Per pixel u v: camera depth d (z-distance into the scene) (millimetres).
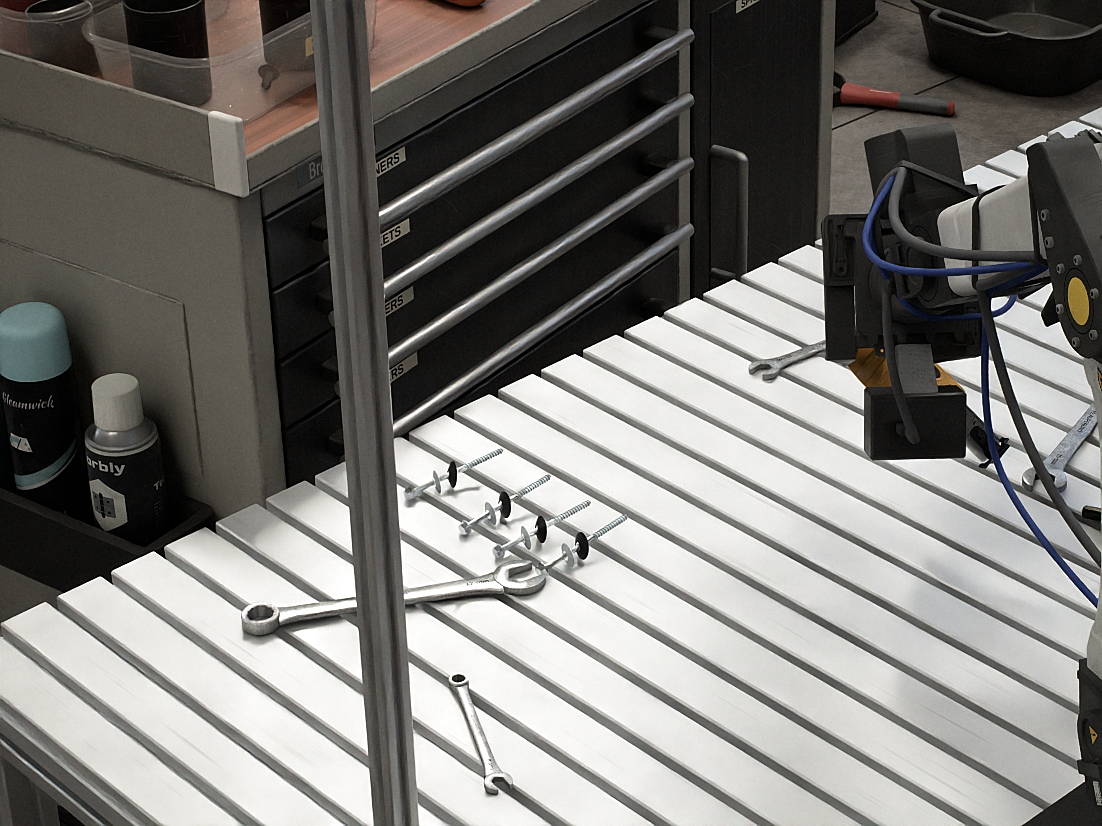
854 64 4516
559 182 2385
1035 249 1493
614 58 2478
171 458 2274
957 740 1759
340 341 1373
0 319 2227
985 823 1685
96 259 2220
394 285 2220
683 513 2008
